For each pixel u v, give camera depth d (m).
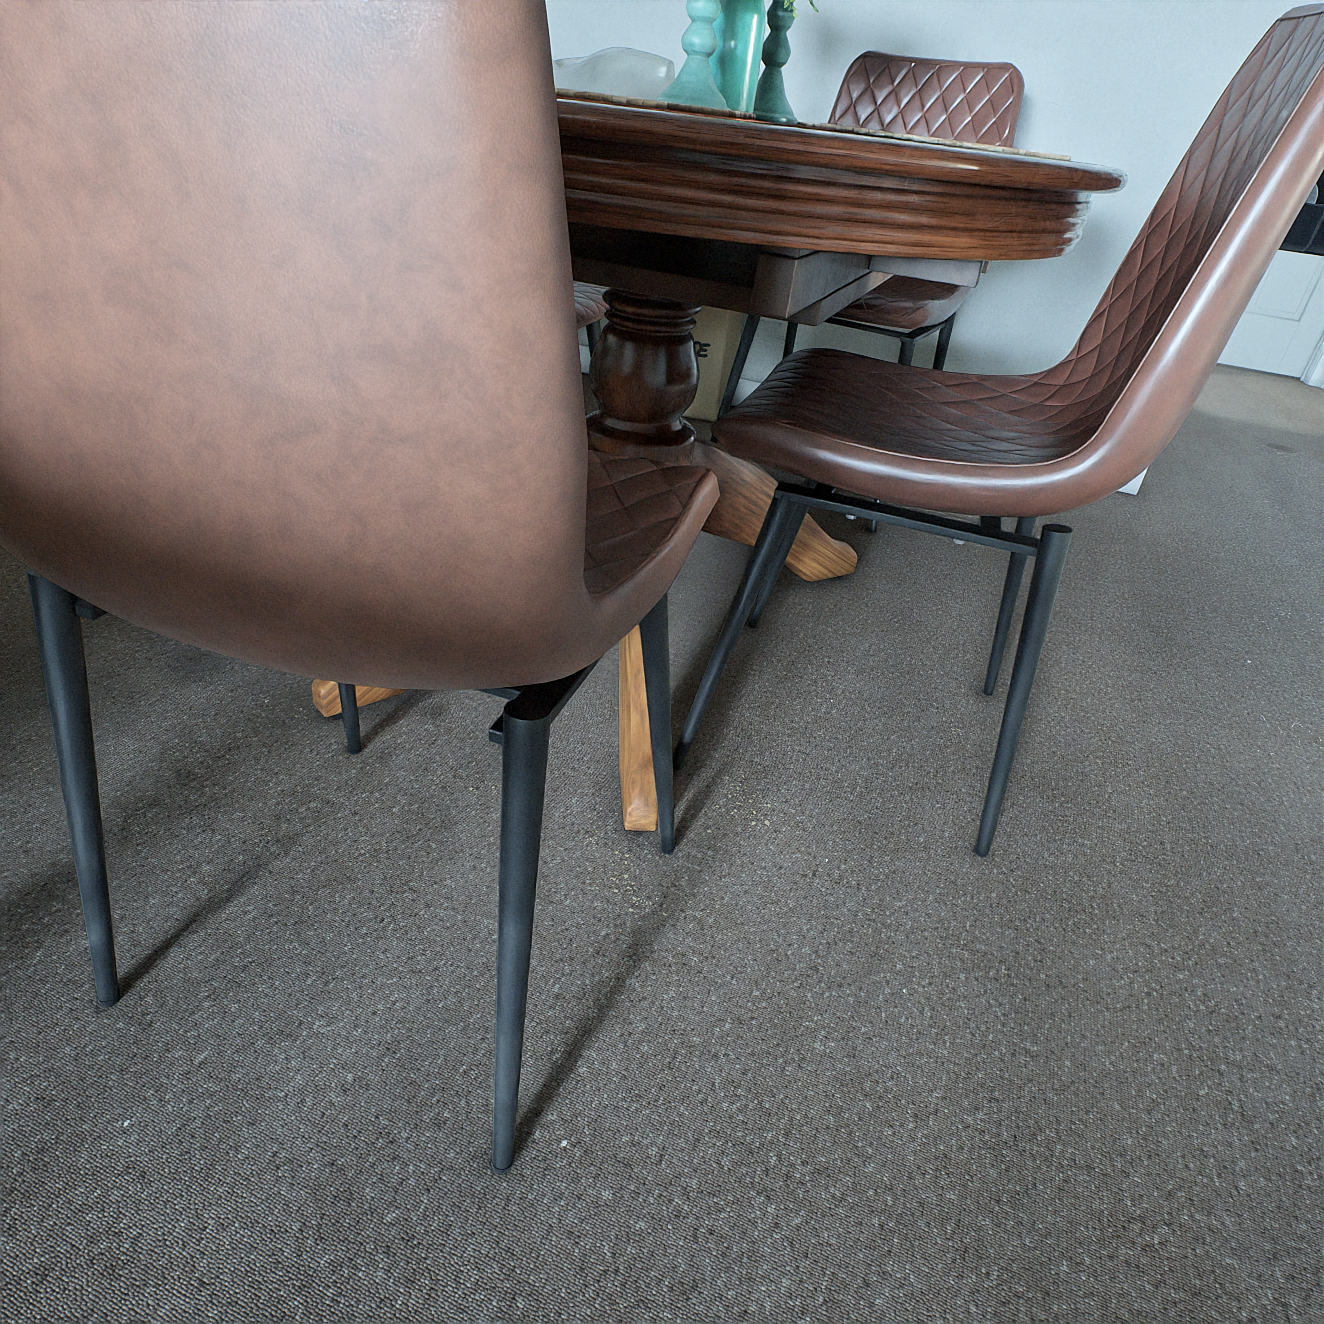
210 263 0.350
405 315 0.353
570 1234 0.694
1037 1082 0.851
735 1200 0.729
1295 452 2.974
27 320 0.390
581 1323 0.644
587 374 2.858
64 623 0.640
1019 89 1.866
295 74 0.305
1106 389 1.068
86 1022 0.800
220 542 0.430
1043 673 1.524
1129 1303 0.694
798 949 0.958
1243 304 0.771
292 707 1.222
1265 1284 0.717
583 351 2.833
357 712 1.109
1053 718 1.406
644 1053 0.833
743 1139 0.773
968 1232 0.727
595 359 1.257
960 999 0.924
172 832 1.004
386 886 0.971
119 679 1.234
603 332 1.249
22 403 0.419
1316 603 1.908
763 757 1.239
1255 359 4.126
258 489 0.407
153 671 1.258
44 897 0.911
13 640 1.286
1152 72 2.002
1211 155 0.985
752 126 0.718
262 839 1.010
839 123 2.042
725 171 0.755
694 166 0.754
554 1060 0.817
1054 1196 0.760
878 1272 0.694
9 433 0.435
